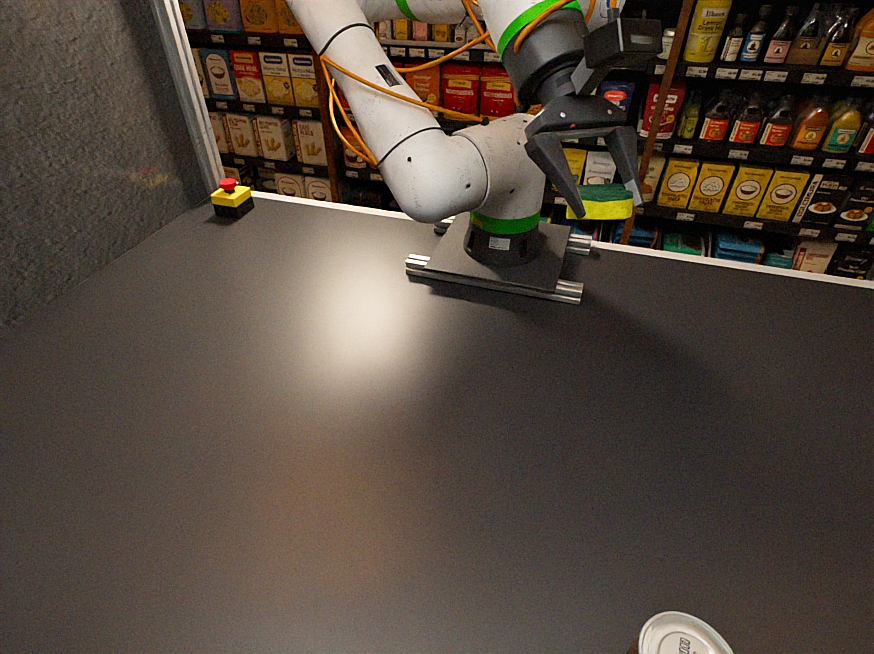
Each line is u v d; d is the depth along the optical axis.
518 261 0.985
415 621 0.539
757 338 0.868
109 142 1.042
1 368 0.853
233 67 2.305
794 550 0.588
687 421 0.735
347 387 0.802
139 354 0.872
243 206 1.243
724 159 1.938
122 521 0.635
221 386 0.809
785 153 1.787
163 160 1.179
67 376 0.835
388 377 0.817
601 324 0.906
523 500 0.644
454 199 0.812
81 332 0.921
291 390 0.799
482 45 1.902
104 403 0.787
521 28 0.579
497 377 0.811
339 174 2.453
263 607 0.553
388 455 0.701
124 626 0.542
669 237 2.232
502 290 0.987
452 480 0.669
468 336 0.889
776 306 0.934
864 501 0.633
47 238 0.960
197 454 0.710
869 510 0.624
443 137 0.816
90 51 0.967
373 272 1.049
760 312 0.922
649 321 0.909
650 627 0.427
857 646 0.512
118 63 1.026
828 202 1.852
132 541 0.614
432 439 0.721
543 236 1.074
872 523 0.611
